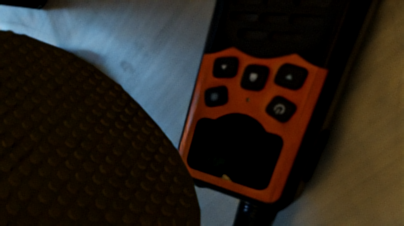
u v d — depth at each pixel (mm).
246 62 169
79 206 86
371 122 176
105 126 108
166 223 92
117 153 102
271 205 174
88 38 277
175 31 230
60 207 83
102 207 87
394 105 169
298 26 154
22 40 120
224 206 235
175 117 244
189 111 192
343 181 189
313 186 199
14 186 82
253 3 166
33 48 119
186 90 235
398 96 167
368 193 183
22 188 83
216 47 177
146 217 90
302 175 169
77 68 121
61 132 98
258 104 169
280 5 157
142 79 254
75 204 86
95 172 94
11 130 93
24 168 85
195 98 188
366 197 184
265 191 173
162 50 239
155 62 245
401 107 167
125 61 260
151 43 243
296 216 208
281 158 166
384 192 179
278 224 215
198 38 222
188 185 105
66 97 109
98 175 93
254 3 166
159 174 104
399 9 160
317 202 199
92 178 93
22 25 322
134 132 111
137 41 250
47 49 120
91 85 118
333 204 194
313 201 200
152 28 240
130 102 121
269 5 159
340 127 184
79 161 95
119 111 115
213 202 240
